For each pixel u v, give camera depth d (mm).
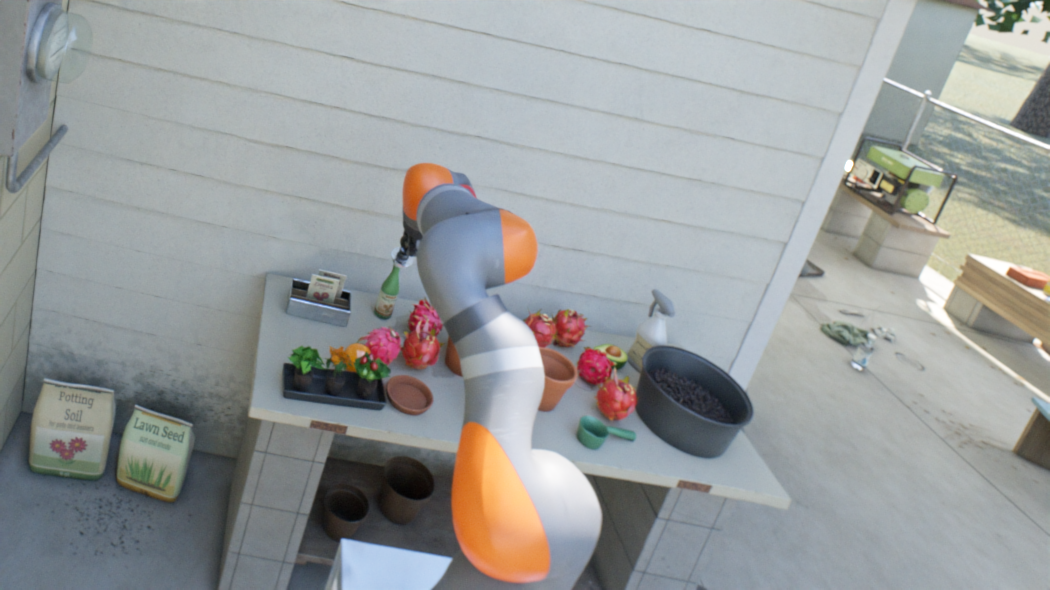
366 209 2140
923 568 2544
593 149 2081
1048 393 3886
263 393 1681
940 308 4556
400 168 2107
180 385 2318
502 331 1149
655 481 1661
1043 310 4062
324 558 1871
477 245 1230
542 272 2181
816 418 3187
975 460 3181
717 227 2132
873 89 2011
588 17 1994
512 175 2107
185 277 2216
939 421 3384
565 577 1011
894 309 4396
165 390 2323
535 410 1090
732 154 2079
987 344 4239
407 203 1648
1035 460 3276
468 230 1251
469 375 1145
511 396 1085
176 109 2084
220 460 2356
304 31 2021
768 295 2179
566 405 1839
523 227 1263
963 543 2707
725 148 2076
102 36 2040
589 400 1874
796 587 2328
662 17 1983
